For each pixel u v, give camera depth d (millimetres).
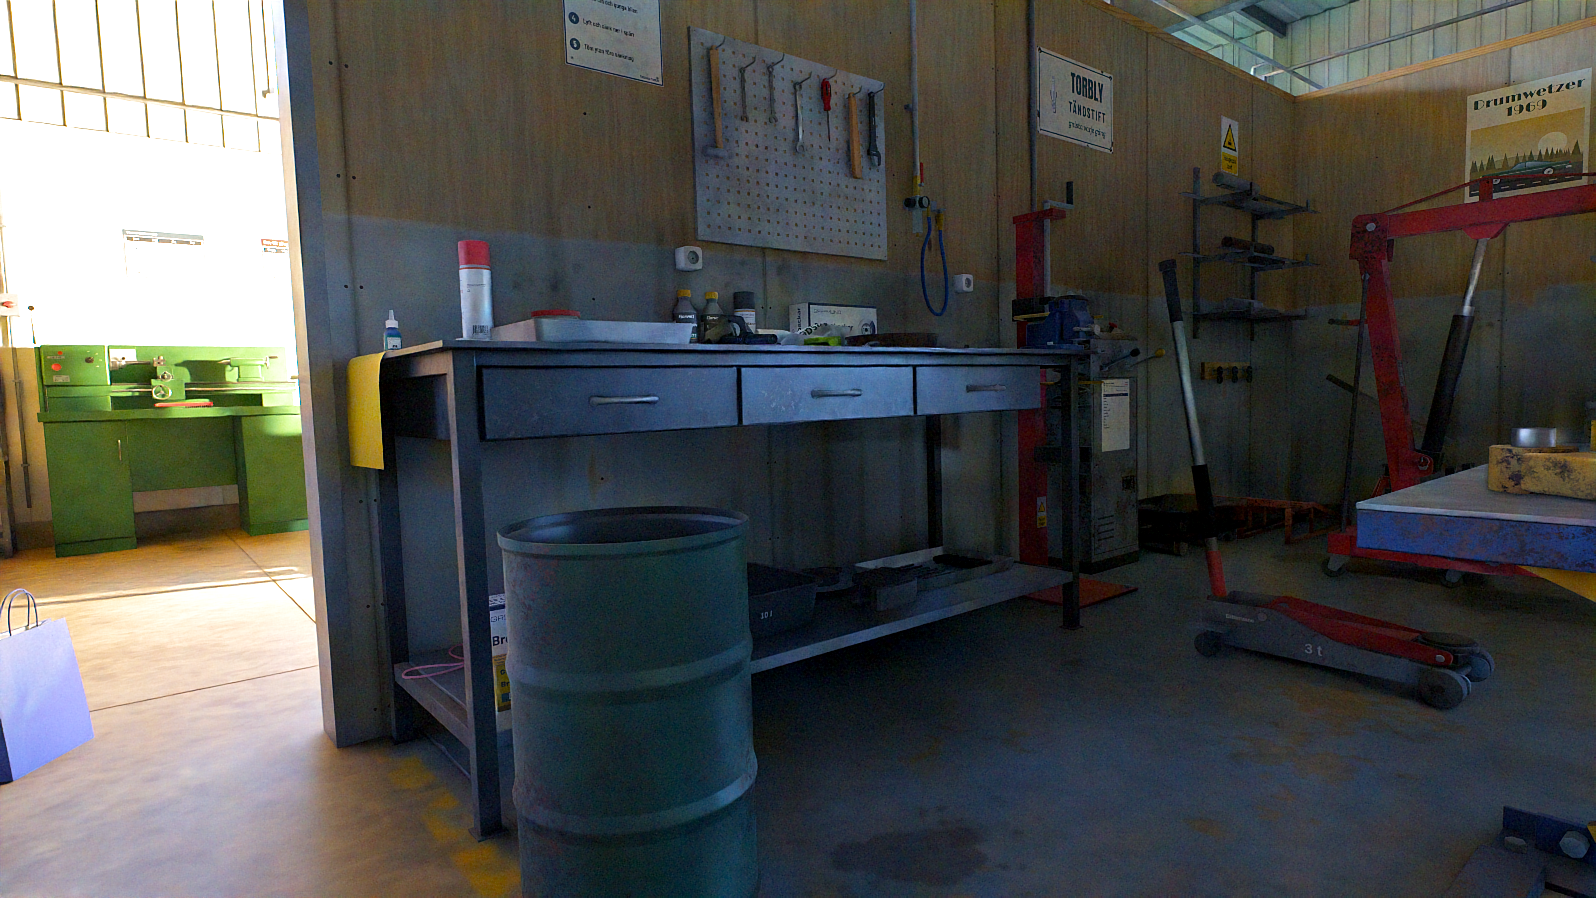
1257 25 10041
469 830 1557
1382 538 803
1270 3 9463
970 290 3274
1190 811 1555
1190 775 1697
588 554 1120
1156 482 4339
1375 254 3454
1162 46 4218
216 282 5599
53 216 5075
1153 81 4176
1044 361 2587
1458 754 1754
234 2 5620
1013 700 2133
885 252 3016
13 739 1849
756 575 2427
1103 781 1683
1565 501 785
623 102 2365
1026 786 1672
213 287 5590
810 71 2767
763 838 1507
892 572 2371
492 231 2148
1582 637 2495
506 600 1229
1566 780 1629
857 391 2008
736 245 2627
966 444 3366
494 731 1540
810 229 2792
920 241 3154
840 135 2860
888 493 3095
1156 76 4192
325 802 1695
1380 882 1320
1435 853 1395
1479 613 2776
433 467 2078
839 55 2867
